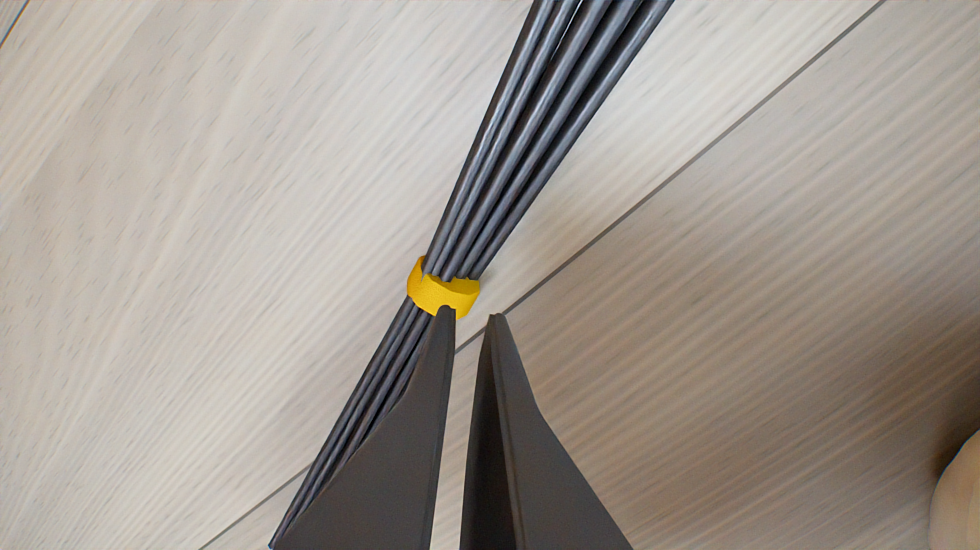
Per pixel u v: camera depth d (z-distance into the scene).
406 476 0.125
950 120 0.178
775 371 0.208
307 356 0.238
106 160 0.233
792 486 0.217
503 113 0.189
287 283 0.232
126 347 0.253
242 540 0.269
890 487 0.210
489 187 0.195
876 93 0.180
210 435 0.256
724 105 0.190
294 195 0.222
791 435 0.212
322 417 0.243
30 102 0.233
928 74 0.176
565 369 0.221
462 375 0.228
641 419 0.221
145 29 0.217
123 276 0.245
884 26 0.175
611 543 0.120
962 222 0.184
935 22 0.171
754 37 0.183
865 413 0.206
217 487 0.263
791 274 0.199
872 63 0.178
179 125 0.224
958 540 0.172
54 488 0.286
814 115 0.186
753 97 0.188
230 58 0.214
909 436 0.205
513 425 0.139
